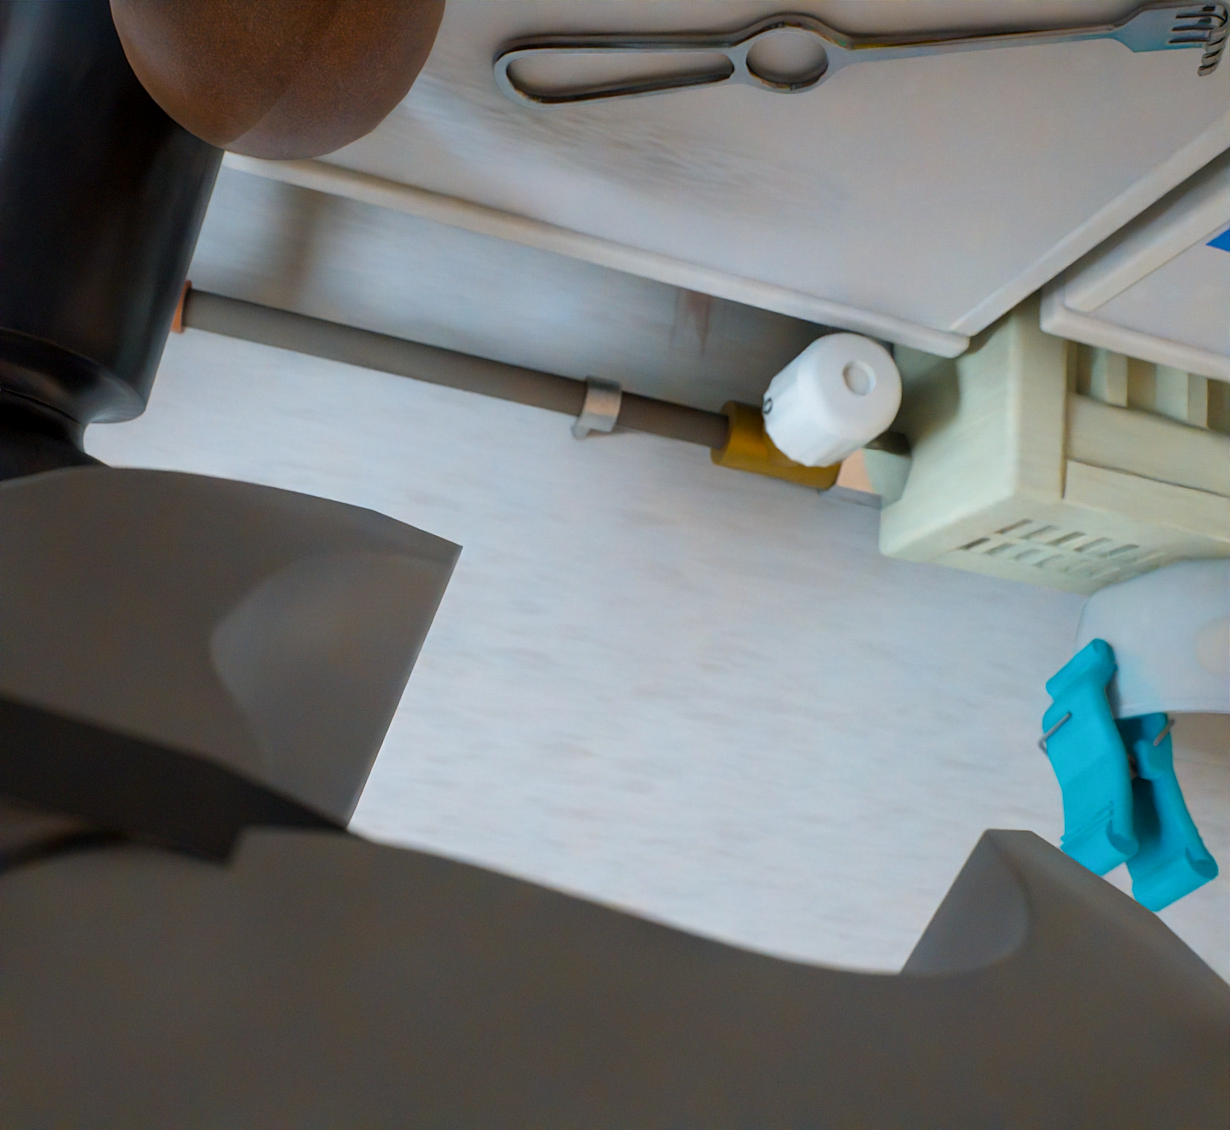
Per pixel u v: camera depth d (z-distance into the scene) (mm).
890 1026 51
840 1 243
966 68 257
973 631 462
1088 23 240
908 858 432
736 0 246
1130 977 70
